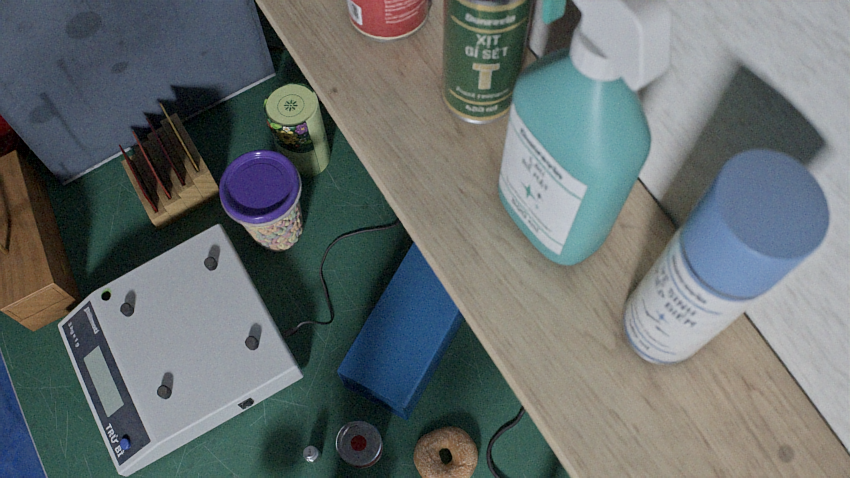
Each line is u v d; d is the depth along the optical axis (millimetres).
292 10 659
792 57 371
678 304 428
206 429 1000
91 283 1122
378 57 635
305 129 1077
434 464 982
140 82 1104
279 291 1117
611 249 557
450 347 1079
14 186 1079
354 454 967
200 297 1033
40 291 1009
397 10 606
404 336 983
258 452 1013
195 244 1068
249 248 1147
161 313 1023
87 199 1186
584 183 436
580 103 403
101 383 997
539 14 597
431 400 1046
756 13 379
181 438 974
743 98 425
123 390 981
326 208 1176
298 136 1085
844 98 351
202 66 1156
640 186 580
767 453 489
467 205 574
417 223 567
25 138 1052
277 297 1113
